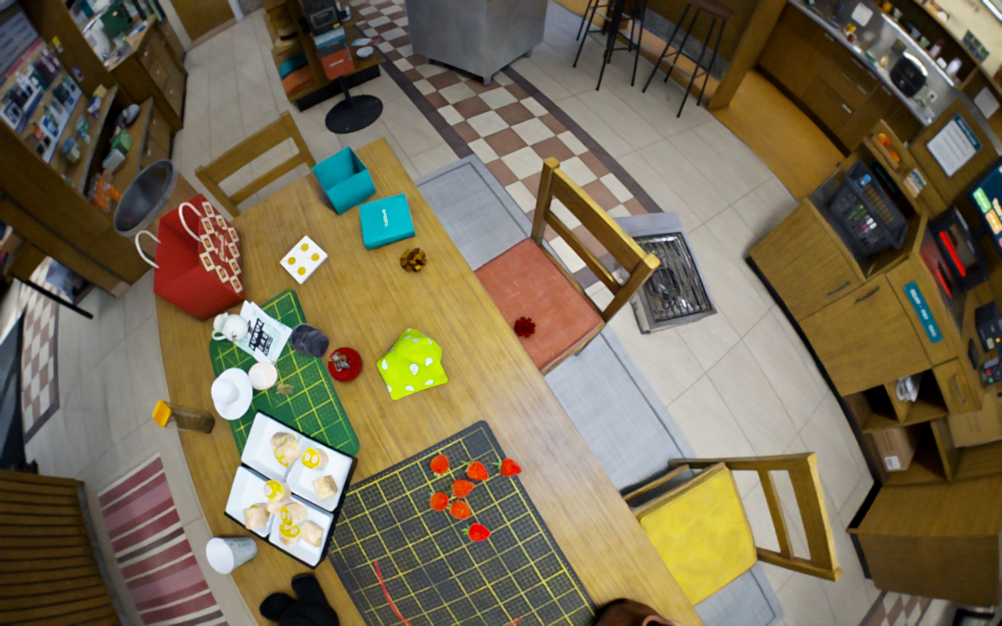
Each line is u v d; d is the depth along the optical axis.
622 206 1.859
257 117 2.203
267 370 0.726
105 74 1.342
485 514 0.660
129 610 0.934
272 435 0.663
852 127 1.980
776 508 0.746
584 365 1.540
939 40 0.836
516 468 0.667
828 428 1.393
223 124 2.210
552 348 1.070
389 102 2.182
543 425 0.729
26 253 0.920
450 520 0.654
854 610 0.946
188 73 2.671
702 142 2.095
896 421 1.042
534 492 0.678
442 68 2.331
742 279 1.710
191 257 0.824
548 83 2.263
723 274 1.719
